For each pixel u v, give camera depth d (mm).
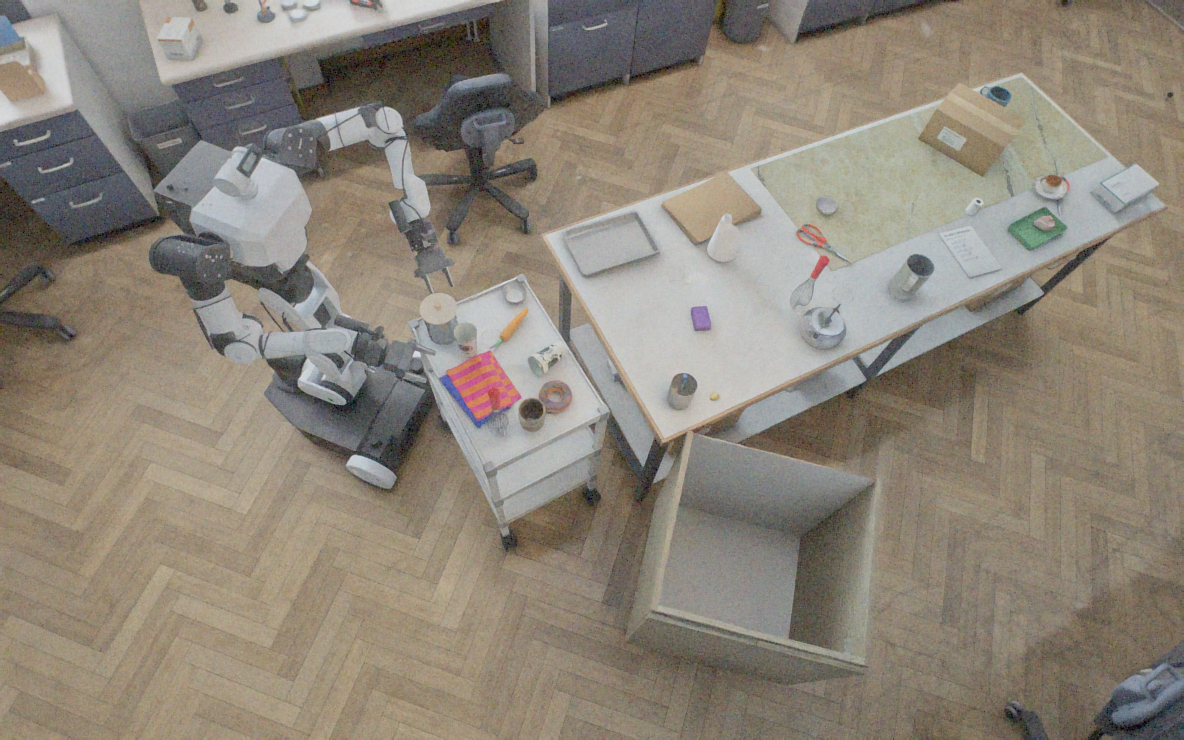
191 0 2845
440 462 2860
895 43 4411
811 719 2491
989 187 2640
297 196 1777
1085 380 3272
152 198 3261
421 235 1934
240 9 2908
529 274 3338
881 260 2429
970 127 2560
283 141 1775
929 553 2815
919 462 3006
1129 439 3134
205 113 2928
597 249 2362
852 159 2656
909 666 2600
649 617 1819
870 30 4457
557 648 2550
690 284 2320
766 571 2571
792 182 2574
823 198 2522
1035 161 2730
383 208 3472
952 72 4312
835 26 4446
